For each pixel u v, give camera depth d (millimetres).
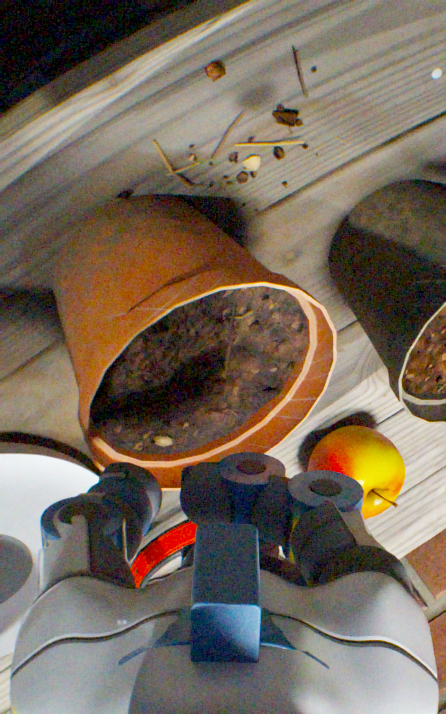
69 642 182
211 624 167
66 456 403
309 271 411
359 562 216
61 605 189
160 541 493
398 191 387
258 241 377
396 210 378
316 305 299
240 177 341
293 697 171
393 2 305
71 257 310
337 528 228
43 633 186
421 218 371
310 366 343
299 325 323
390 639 197
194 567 175
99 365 268
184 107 298
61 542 229
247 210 359
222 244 302
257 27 285
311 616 193
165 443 333
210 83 295
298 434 517
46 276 325
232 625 168
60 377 373
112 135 291
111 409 306
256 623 169
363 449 502
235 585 170
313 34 300
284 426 353
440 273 350
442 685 715
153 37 276
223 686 169
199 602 164
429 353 393
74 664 179
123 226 303
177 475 343
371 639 196
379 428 563
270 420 357
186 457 346
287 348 330
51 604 192
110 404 304
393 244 370
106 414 307
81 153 289
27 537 419
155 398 314
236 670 172
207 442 352
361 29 309
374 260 375
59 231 312
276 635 181
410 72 342
